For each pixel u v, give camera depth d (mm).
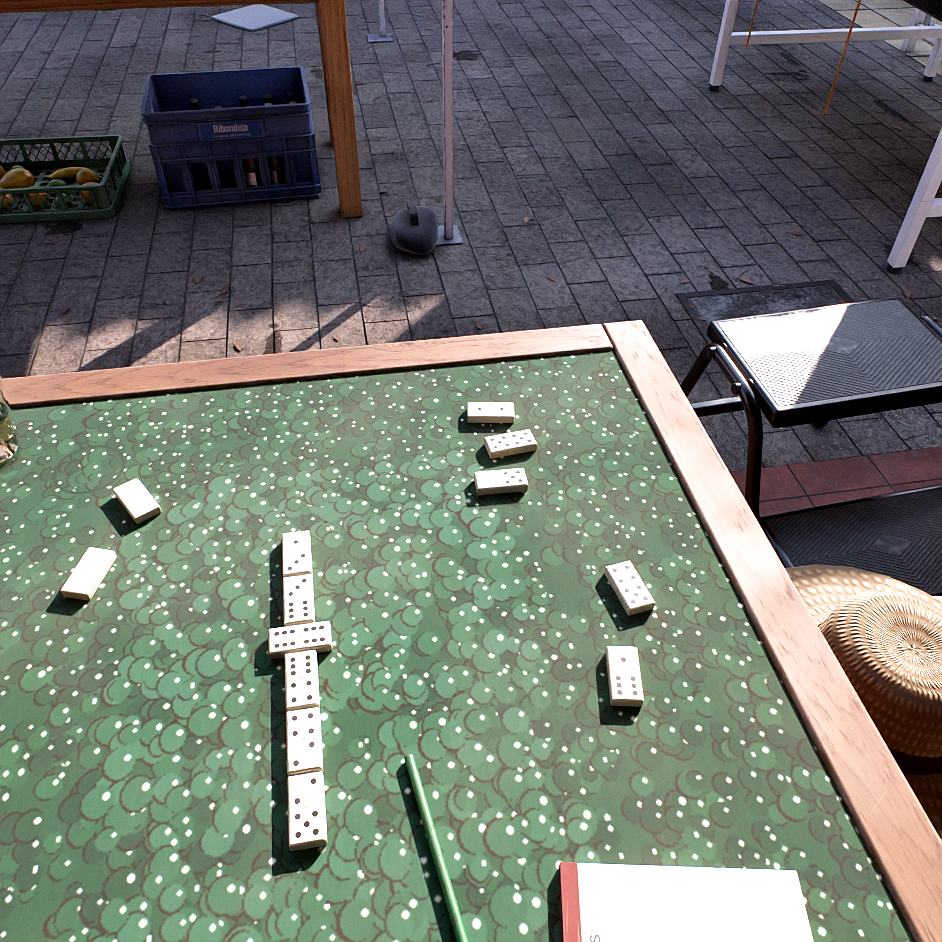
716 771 579
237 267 2471
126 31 4007
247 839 540
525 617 670
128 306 2312
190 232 2616
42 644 644
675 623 669
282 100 2872
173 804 556
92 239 2574
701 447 815
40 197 2661
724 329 1552
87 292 2359
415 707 611
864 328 1566
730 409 1798
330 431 828
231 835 542
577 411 857
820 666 637
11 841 537
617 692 612
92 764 575
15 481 770
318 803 549
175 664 633
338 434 825
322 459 799
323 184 2872
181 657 638
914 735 843
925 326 1577
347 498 762
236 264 2482
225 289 2377
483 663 639
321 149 3078
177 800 558
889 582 1073
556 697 619
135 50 3817
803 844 544
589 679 630
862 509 1533
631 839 545
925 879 526
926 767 865
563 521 746
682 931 498
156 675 626
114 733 592
